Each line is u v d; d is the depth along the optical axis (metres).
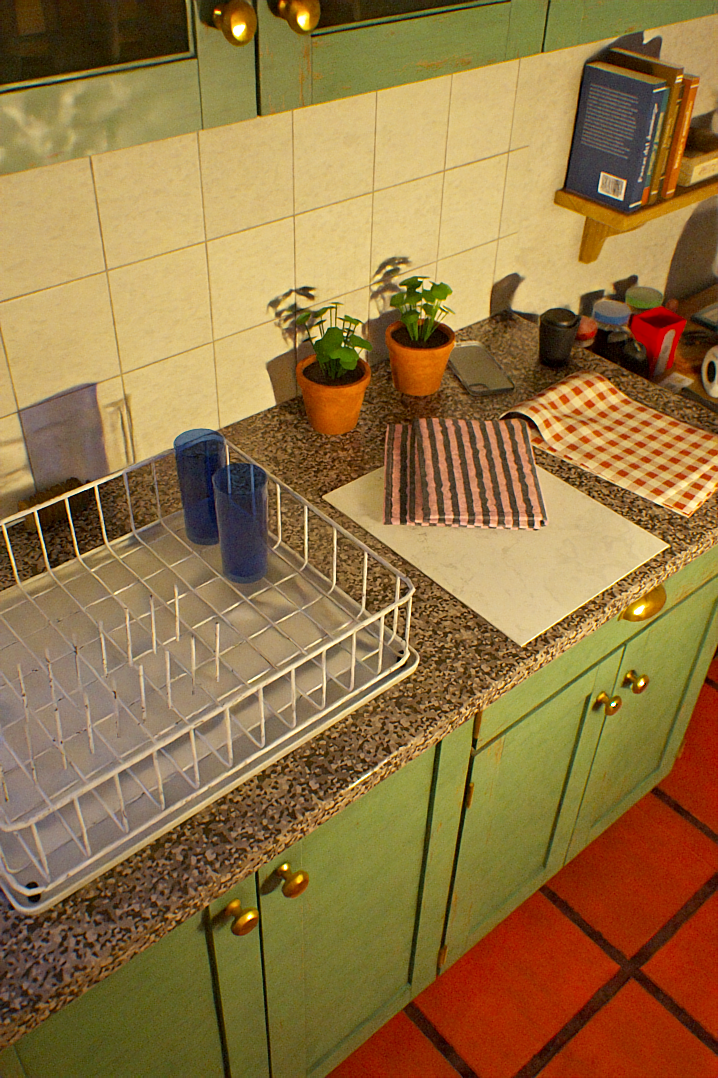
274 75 0.899
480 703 1.134
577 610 1.236
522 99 1.602
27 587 1.227
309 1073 1.502
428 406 1.591
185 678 1.126
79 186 1.175
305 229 1.438
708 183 1.837
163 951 1.037
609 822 1.909
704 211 2.175
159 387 1.406
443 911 1.532
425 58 1.006
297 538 1.328
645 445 1.513
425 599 1.244
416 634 1.196
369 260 1.556
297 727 1.050
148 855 0.956
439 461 1.442
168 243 1.296
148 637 1.174
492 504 1.367
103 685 1.115
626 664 1.517
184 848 0.963
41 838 0.962
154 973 1.048
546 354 1.683
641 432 1.540
